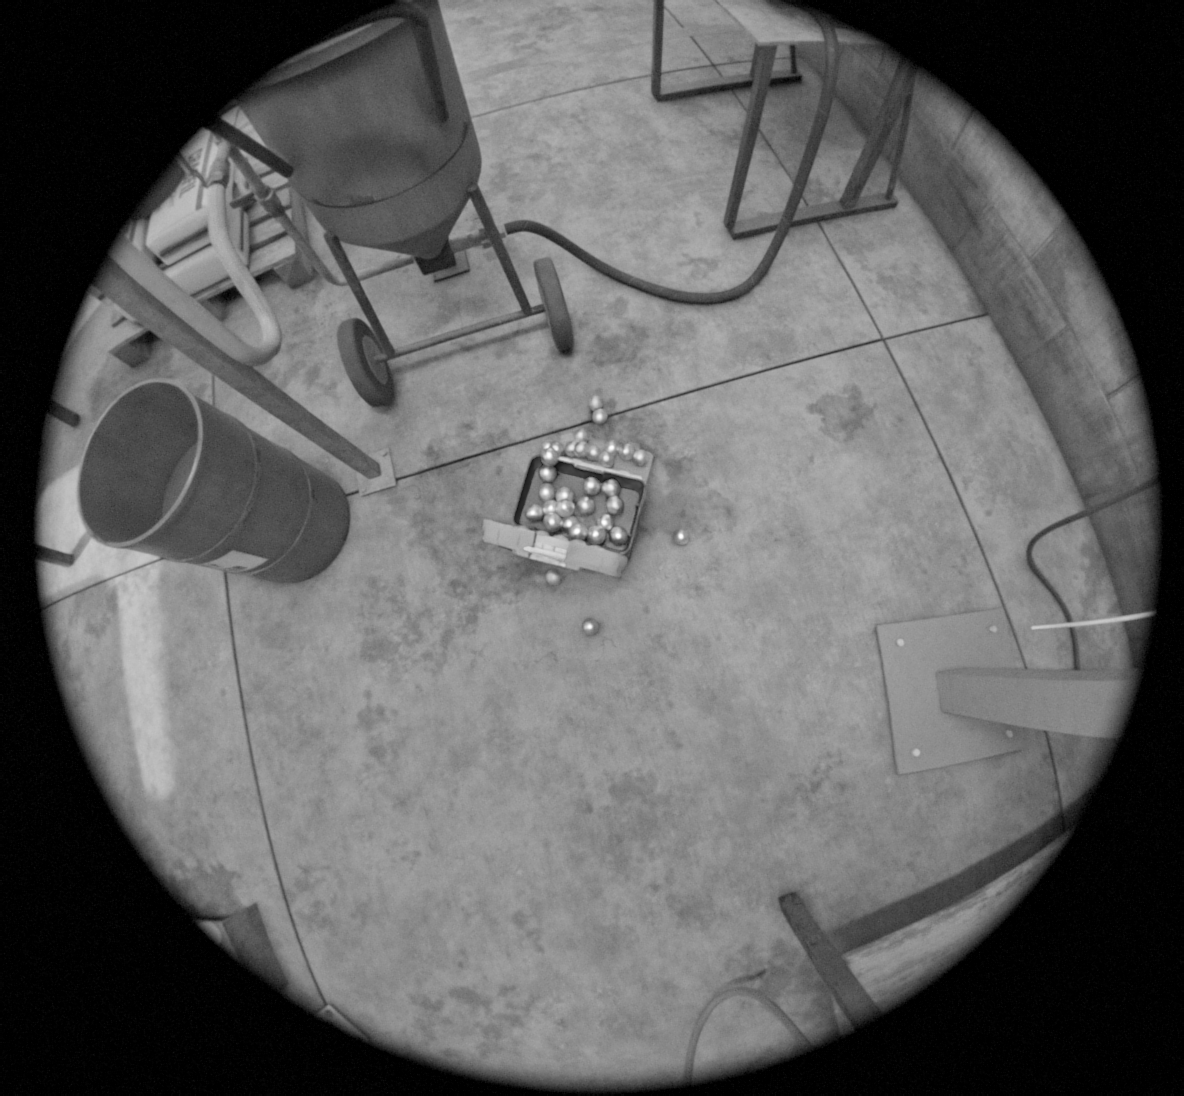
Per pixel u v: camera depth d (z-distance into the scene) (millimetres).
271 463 1038
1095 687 682
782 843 1116
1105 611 1185
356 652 1272
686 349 1422
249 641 1292
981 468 1299
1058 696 773
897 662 1185
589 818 1154
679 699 1207
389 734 1220
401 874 1139
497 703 1226
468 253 1543
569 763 1185
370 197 840
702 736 1184
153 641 1305
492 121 1690
